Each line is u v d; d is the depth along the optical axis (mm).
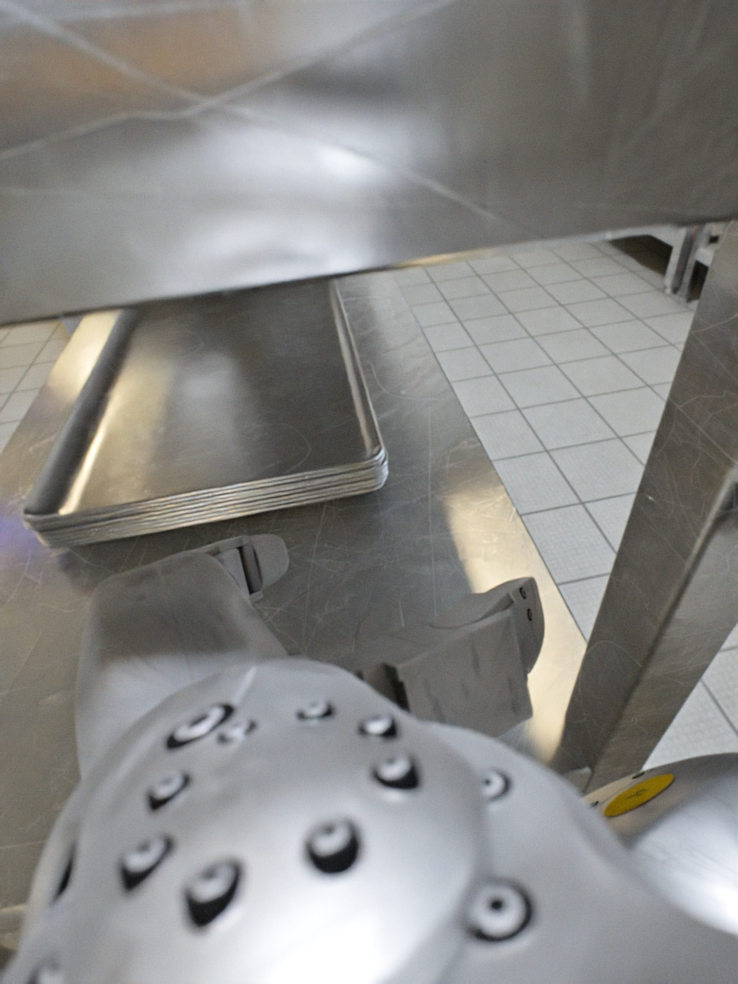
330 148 66
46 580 462
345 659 123
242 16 56
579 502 1205
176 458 520
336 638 397
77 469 519
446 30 60
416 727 58
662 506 195
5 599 449
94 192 64
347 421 546
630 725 275
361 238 73
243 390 608
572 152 71
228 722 59
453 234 75
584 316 1896
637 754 309
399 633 133
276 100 61
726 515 168
